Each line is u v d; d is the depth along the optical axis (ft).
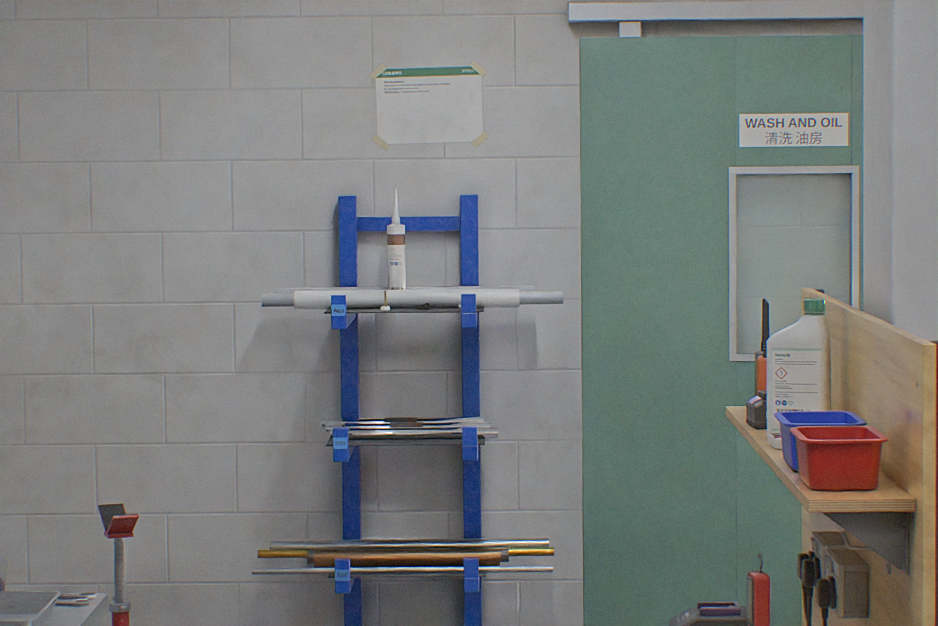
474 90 22.134
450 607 22.474
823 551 12.993
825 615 12.547
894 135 12.292
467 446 20.710
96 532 22.469
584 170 21.873
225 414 22.375
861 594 12.411
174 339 22.333
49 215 22.268
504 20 22.088
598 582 22.134
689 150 21.848
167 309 22.314
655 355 21.982
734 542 22.092
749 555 22.099
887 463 11.758
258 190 22.226
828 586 12.507
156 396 22.372
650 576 22.124
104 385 22.371
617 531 22.099
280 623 22.506
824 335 13.068
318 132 22.182
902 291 12.343
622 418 22.026
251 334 22.320
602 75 21.811
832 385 13.652
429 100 22.146
